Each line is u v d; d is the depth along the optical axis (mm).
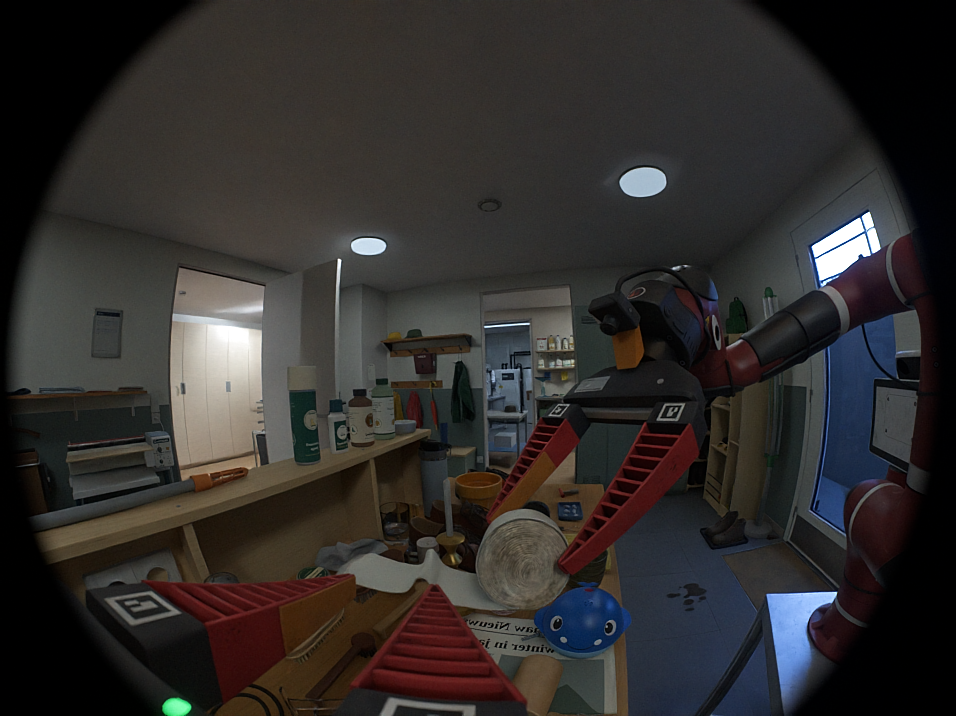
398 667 55
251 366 4584
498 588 166
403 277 3493
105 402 1022
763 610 353
